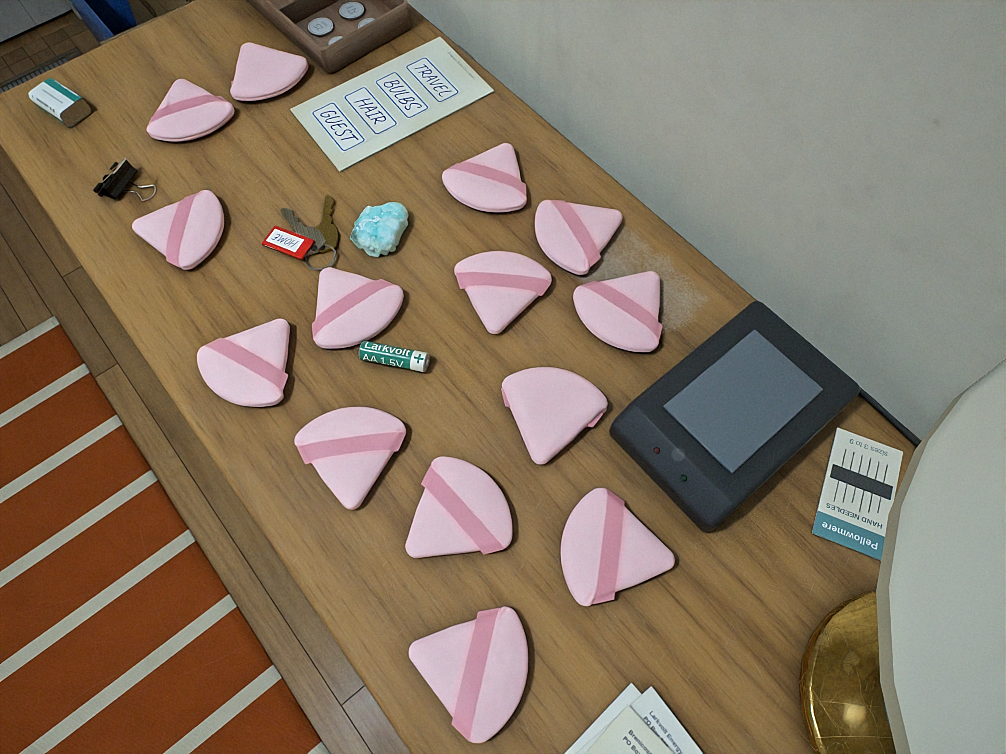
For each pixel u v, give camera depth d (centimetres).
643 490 44.9
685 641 40.8
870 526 43.6
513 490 44.9
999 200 35.1
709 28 43.2
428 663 39.0
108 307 144.9
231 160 57.7
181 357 49.4
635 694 39.3
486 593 42.1
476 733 37.6
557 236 52.1
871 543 43.1
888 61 35.4
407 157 57.7
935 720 17.1
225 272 52.7
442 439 46.5
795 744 38.4
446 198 55.7
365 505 44.5
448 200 55.7
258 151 58.1
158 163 57.6
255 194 56.0
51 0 180.6
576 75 56.8
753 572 42.5
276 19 63.2
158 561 121.1
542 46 58.1
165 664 113.7
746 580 42.3
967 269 39.0
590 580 41.0
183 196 56.0
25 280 148.1
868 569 42.6
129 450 130.3
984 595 16.3
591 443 46.3
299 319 50.8
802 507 44.3
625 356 49.3
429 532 42.2
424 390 48.1
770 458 42.3
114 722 109.9
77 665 113.7
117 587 119.2
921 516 19.7
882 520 43.8
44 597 118.5
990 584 16.2
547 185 56.3
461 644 39.4
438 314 50.9
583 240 51.9
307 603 118.2
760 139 45.3
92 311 144.5
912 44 33.9
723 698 39.4
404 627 41.2
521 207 54.5
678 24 44.9
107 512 125.0
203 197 54.1
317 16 65.2
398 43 63.9
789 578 42.4
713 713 39.1
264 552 122.1
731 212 51.8
